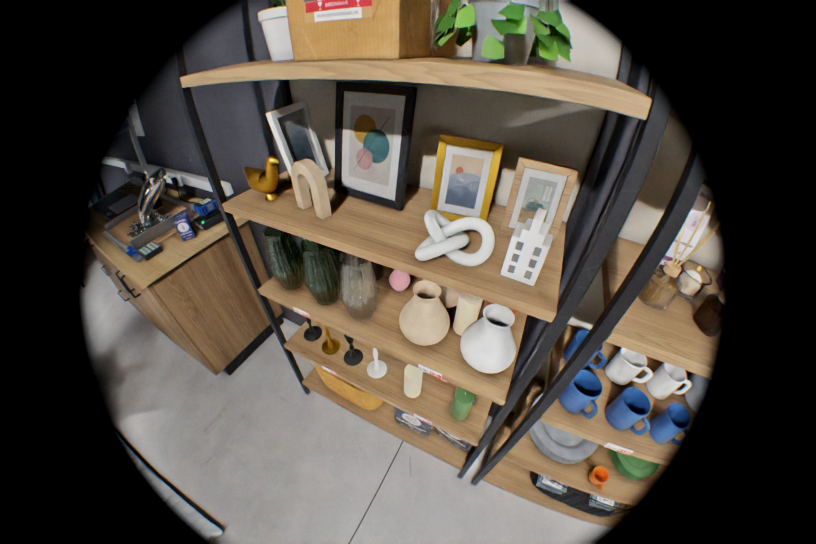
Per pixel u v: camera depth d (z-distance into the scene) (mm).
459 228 616
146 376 1675
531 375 633
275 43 562
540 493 1134
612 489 835
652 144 290
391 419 1400
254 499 1224
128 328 1964
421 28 430
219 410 1551
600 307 850
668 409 604
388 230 704
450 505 1238
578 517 1040
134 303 1829
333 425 1522
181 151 1438
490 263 609
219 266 1430
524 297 532
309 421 1534
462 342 787
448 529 1162
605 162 626
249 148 1170
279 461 1368
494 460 1011
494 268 596
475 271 588
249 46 859
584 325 917
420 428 1292
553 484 1098
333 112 878
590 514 1041
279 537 1110
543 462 929
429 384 1163
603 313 472
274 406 1591
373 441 1464
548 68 437
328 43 426
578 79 292
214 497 1206
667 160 545
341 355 1263
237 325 1658
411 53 429
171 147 1465
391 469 1361
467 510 1220
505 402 748
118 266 1132
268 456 1383
